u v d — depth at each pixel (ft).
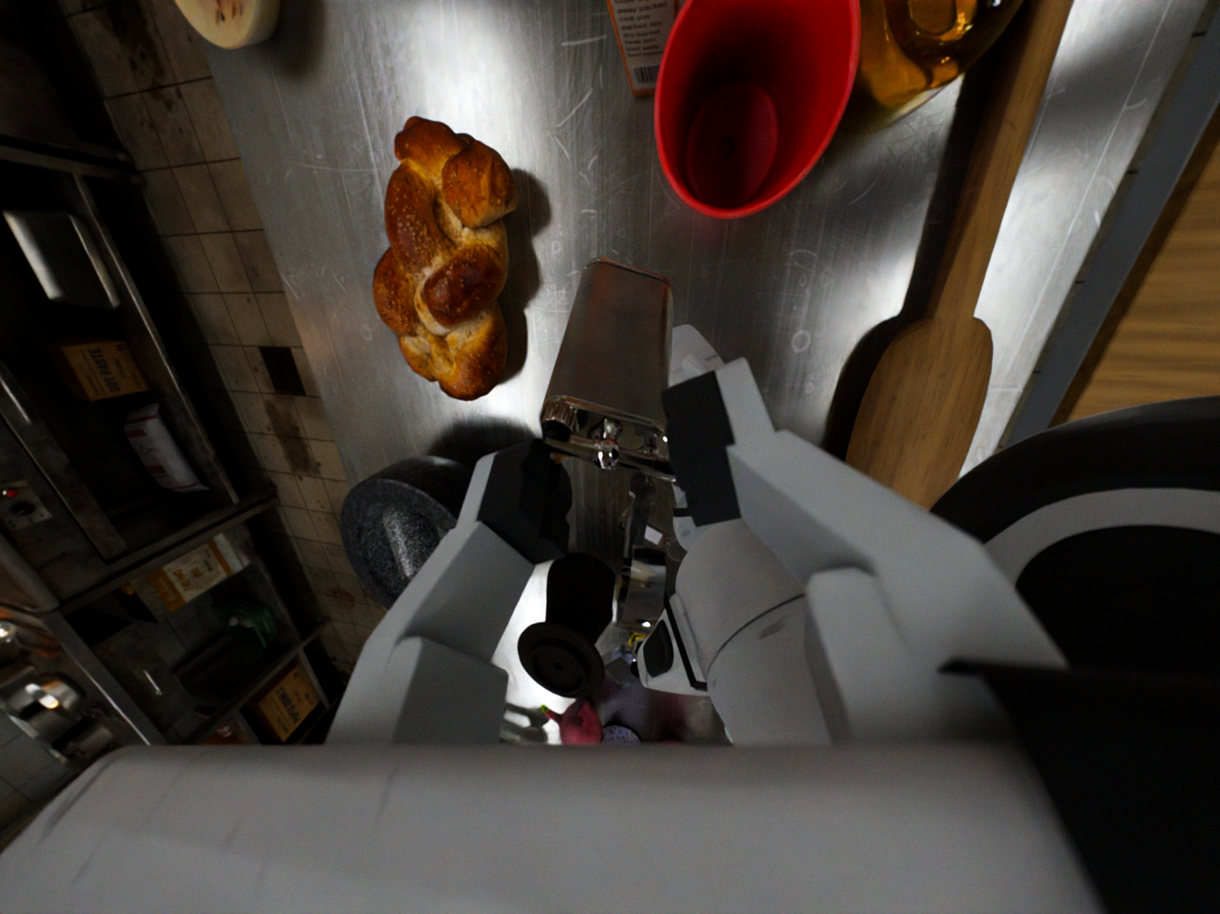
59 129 3.797
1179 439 0.198
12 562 3.633
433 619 0.178
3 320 4.548
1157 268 0.910
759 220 0.915
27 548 3.772
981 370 0.870
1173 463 0.190
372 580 1.350
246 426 5.712
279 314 4.693
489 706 0.183
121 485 5.629
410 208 0.900
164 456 5.125
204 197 4.293
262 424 5.601
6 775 4.809
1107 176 0.743
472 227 0.938
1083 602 0.198
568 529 0.235
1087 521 0.206
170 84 3.860
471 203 0.886
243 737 6.490
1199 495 0.180
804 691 0.365
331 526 6.178
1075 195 0.764
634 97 0.881
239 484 6.361
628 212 0.979
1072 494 0.214
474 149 0.876
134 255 4.910
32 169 3.993
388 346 1.337
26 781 4.967
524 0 0.861
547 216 1.032
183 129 4.023
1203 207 0.853
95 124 4.272
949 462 0.958
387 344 1.334
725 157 0.857
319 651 8.068
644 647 0.675
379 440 1.532
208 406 5.750
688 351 0.607
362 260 1.227
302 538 6.528
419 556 1.210
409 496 1.126
